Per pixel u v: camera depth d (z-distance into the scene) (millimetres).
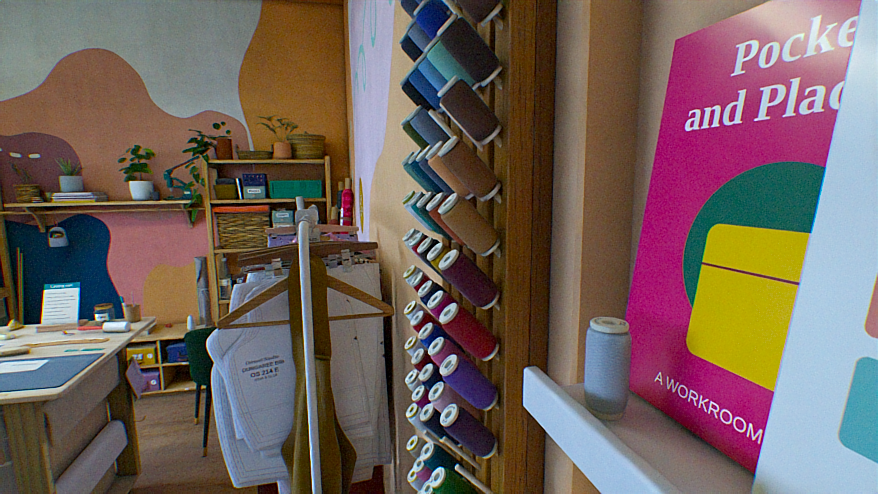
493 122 375
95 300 3464
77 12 3181
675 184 282
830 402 174
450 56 407
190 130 3264
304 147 3384
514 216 387
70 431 1909
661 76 330
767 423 199
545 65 376
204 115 3466
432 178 479
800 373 186
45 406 1637
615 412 267
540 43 372
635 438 250
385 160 1480
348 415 1252
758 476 199
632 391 306
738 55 246
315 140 3413
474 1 360
